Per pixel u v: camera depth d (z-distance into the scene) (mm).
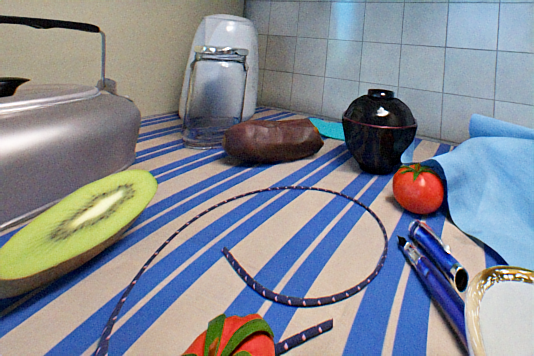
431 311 227
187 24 731
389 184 403
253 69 660
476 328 105
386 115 411
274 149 422
